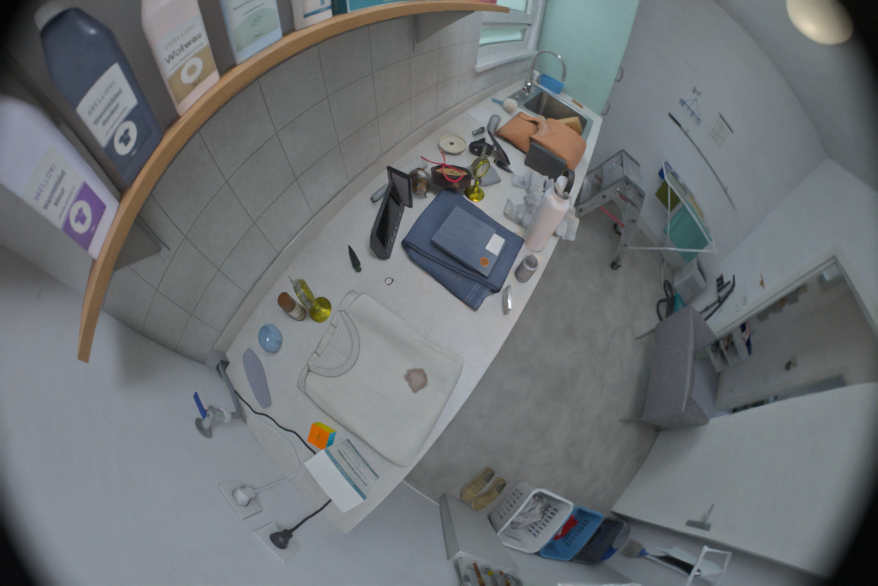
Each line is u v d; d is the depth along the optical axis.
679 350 0.880
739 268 0.680
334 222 0.745
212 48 0.127
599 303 1.651
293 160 0.499
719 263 1.084
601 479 1.099
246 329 0.600
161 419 0.162
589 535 0.698
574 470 1.170
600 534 0.774
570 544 0.759
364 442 0.513
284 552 0.181
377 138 0.709
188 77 0.088
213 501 0.153
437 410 0.515
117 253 0.065
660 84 0.777
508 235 0.705
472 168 0.691
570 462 1.200
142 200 0.088
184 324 0.372
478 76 0.902
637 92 1.057
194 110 0.110
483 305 0.655
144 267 0.204
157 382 0.209
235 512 0.180
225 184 0.358
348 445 0.479
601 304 1.648
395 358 0.574
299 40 0.161
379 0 0.224
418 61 0.596
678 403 0.701
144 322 0.223
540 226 0.631
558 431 1.301
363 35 0.389
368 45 0.426
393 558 0.389
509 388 1.426
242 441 0.409
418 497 1.007
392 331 0.578
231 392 0.473
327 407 0.506
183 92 0.096
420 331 0.625
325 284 0.665
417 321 0.635
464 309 0.650
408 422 0.500
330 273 0.678
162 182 0.191
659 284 1.741
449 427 1.334
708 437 0.461
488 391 1.420
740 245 0.675
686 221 1.123
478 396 1.409
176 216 0.262
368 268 0.687
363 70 0.480
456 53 0.686
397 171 0.670
